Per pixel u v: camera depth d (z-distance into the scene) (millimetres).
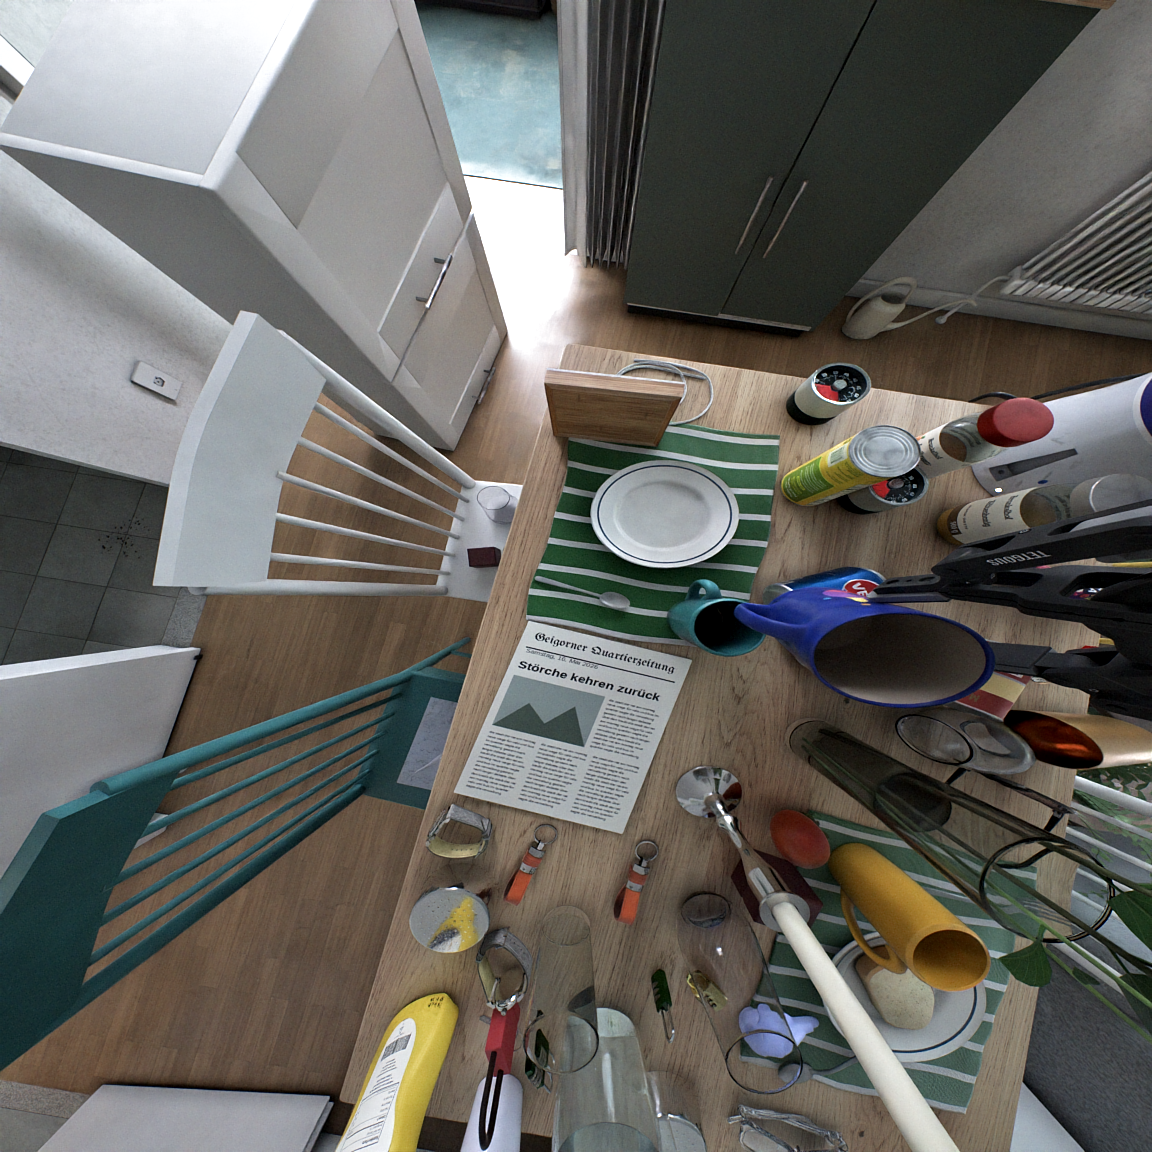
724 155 730
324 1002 1045
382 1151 253
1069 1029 564
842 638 242
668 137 715
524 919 360
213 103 410
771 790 369
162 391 879
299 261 513
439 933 329
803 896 316
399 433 460
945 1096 346
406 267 702
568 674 372
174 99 410
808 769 371
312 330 643
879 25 546
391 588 509
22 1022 273
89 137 407
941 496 392
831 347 1193
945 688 161
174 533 258
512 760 366
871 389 401
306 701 1107
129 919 1060
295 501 1152
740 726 374
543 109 1249
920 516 390
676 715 375
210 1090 1019
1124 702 123
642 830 366
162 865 1071
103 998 1044
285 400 315
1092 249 915
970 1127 347
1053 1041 575
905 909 287
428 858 364
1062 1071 559
